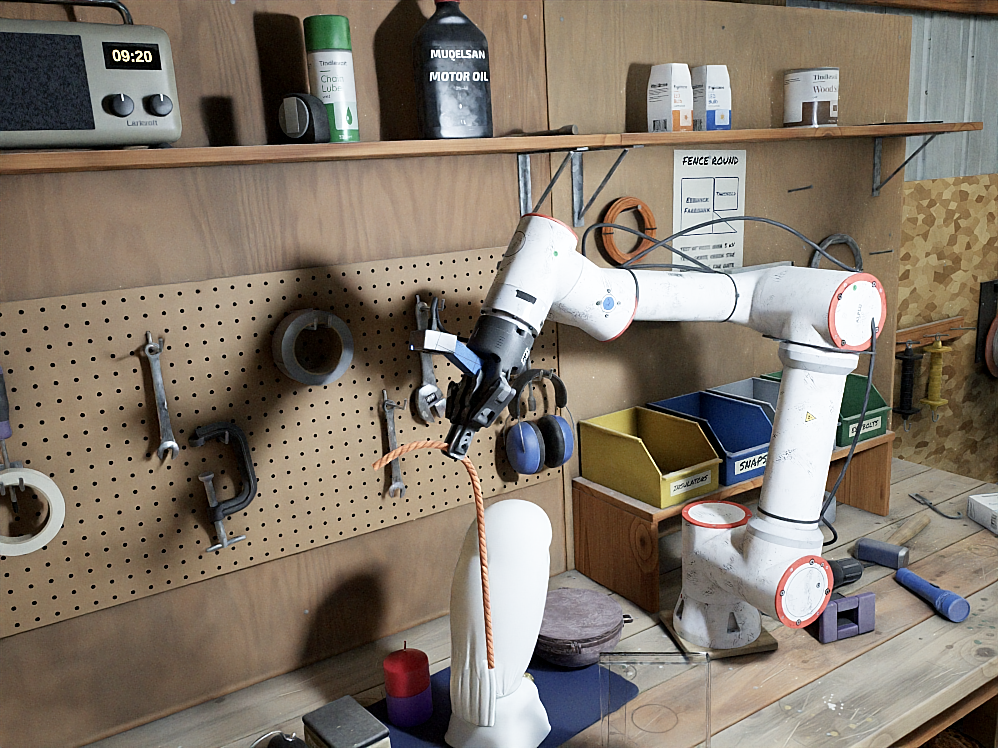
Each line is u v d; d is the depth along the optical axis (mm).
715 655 1437
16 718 1248
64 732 1288
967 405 2784
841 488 2047
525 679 1259
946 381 2693
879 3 2258
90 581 1250
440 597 1619
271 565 1423
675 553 1842
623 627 1559
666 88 1546
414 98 1423
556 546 1754
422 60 1301
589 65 1601
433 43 1295
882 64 2059
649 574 1585
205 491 1320
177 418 1279
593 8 1585
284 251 1347
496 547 1193
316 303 1366
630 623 1571
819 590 1321
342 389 1415
